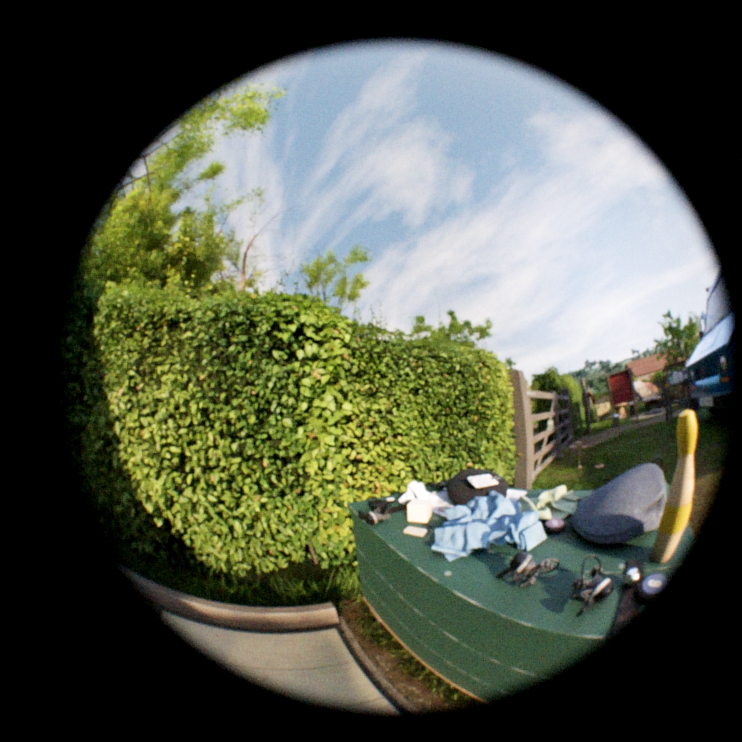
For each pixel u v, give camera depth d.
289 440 0.730
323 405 0.828
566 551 0.148
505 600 0.105
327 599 0.411
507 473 1.606
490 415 1.497
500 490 0.443
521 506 0.375
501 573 0.157
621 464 1.047
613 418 3.024
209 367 0.547
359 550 0.461
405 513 0.469
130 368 0.320
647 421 1.887
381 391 1.191
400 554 0.268
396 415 1.122
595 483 1.009
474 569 0.194
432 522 0.399
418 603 0.204
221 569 0.333
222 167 2.259
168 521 0.270
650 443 0.979
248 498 0.564
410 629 0.186
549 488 1.363
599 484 0.959
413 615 0.200
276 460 0.784
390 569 0.303
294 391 0.767
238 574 0.366
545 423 3.816
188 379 0.565
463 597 0.135
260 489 0.686
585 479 1.177
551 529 0.222
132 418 0.225
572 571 0.098
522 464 1.492
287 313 0.770
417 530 0.351
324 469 0.794
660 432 1.001
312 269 8.881
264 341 0.774
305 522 0.698
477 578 0.169
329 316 0.999
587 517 0.173
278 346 0.862
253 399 0.658
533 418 1.786
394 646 0.184
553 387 3.777
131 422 0.222
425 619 0.172
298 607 0.268
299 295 1.038
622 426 2.636
